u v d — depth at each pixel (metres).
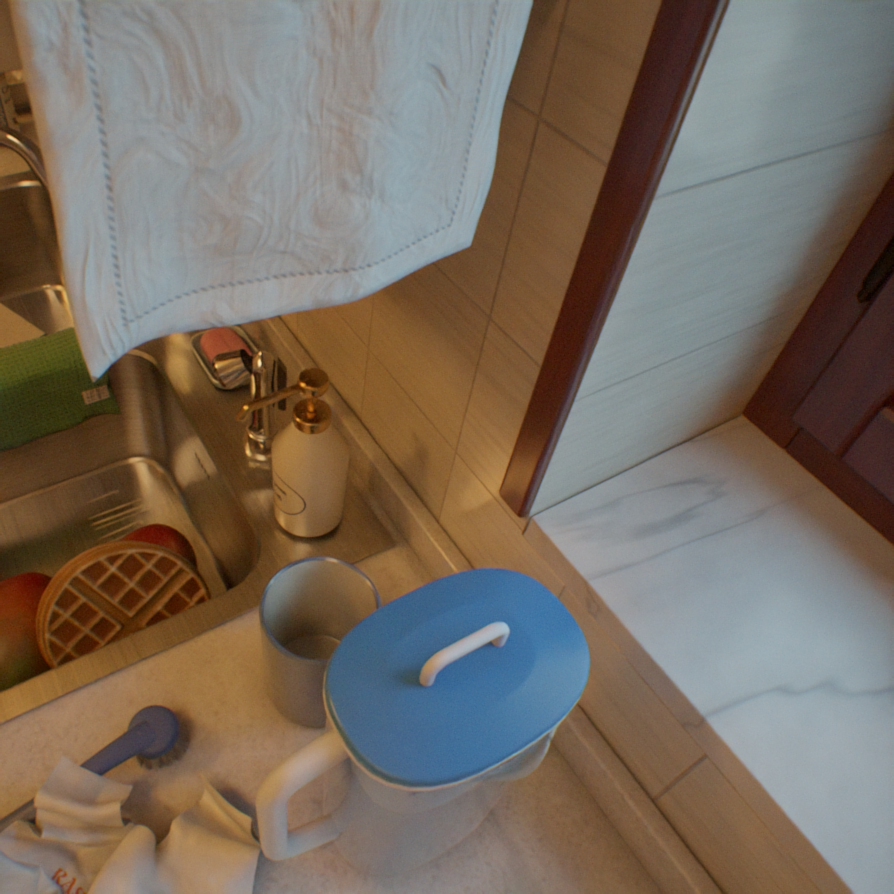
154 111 0.264
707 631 0.546
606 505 0.616
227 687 0.676
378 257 0.359
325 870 0.585
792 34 0.358
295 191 0.314
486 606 0.459
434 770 0.399
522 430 0.555
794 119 0.410
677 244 0.437
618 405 0.548
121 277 0.302
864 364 0.564
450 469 0.693
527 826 0.615
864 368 0.565
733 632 0.547
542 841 0.608
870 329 0.551
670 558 0.586
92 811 0.541
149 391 0.984
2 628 0.795
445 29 0.299
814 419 0.616
